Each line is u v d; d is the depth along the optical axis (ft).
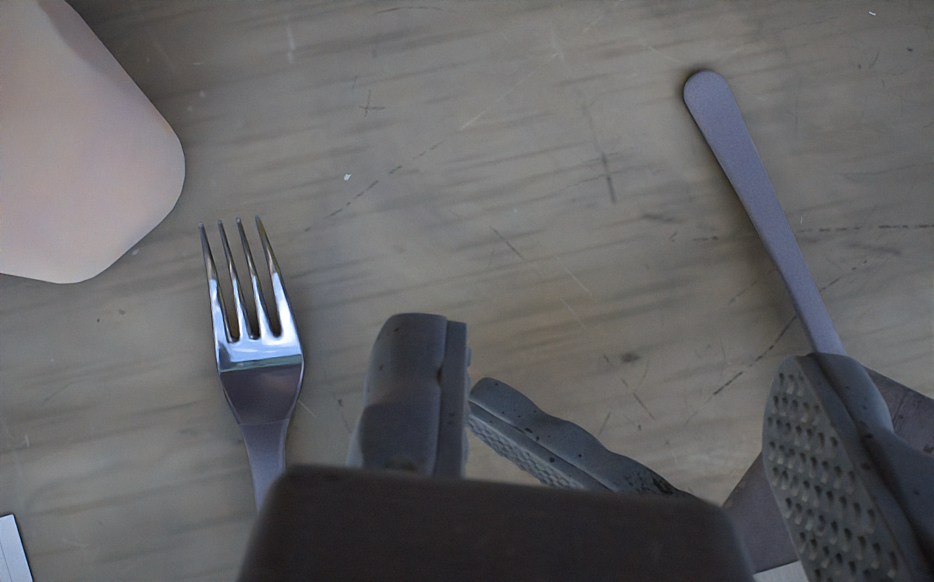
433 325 0.507
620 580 0.195
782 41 1.109
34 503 1.055
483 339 1.080
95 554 1.054
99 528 1.056
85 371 1.064
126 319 1.069
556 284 1.086
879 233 1.101
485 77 1.095
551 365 1.081
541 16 1.101
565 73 1.098
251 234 1.078
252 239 1.078
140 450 1.062
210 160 1.080
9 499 1.054
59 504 1.056
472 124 1.092
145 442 1.063
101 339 1.067
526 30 1.099
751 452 1.084
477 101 1.093
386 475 0.219
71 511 1.056
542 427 0.903
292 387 1.051
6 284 1.066
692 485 1.080
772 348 1.090
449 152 1.089
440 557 0.196
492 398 0.936
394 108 1.090
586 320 1.085
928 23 1.116
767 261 1.095
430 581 0.189
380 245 1.082
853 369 0.513
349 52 1.092
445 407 0.444
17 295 1.066
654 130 1.098
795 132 1.104
